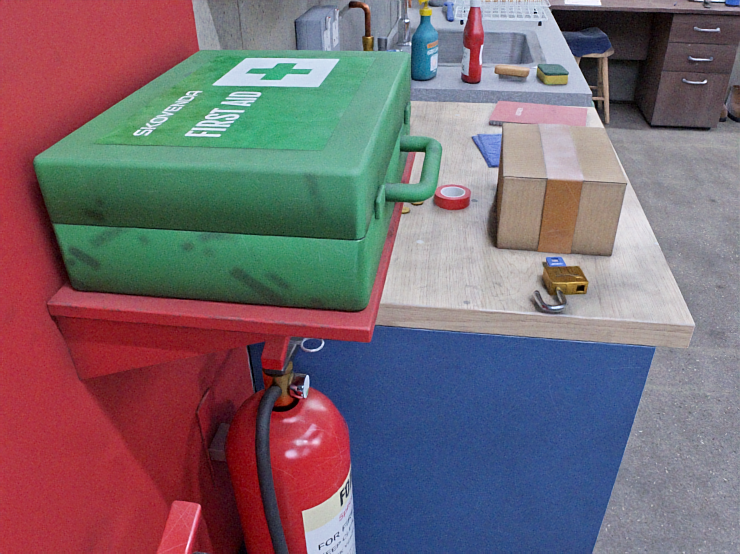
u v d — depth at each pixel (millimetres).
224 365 788
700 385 1984
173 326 430
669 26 3641
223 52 609
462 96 1656
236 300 421
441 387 905
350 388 935
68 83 438
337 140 398
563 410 893
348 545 799
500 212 918
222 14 746
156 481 618
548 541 1058
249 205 379
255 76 530
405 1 2003
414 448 984
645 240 962
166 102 476
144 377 581
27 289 411
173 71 554
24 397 414
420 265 916
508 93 1632
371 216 399
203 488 743
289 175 363
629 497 1636
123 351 452
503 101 1516
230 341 429
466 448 966
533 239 931
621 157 3568
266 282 408
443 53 2299
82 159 384
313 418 697
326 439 690
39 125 411
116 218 400
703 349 2132
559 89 1632
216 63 572
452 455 979
